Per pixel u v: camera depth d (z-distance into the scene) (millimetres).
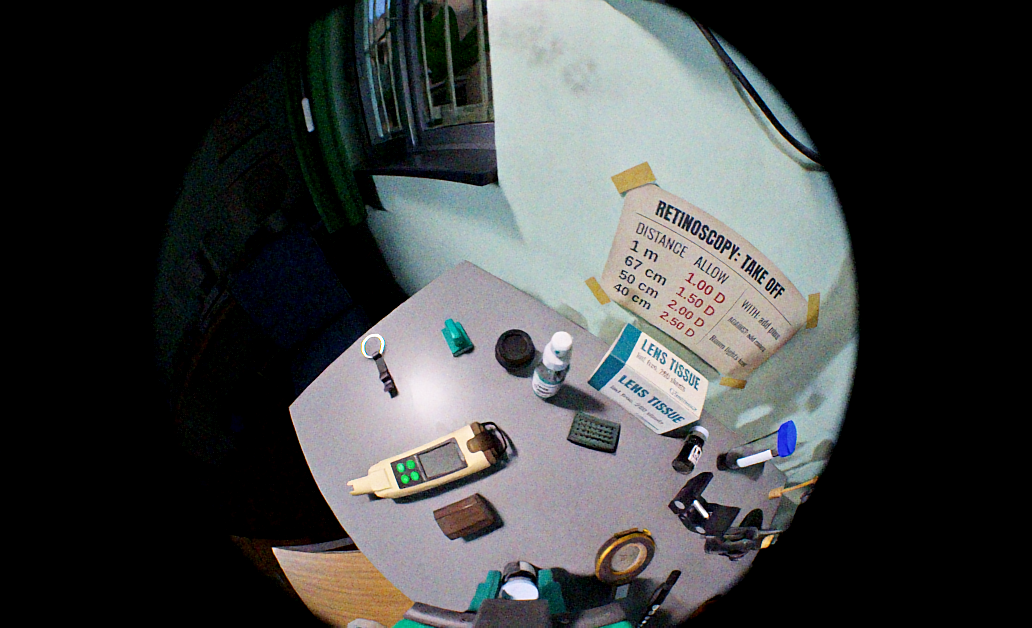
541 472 168
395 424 199
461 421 204
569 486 157
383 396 219
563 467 170
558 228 201
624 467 160
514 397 219
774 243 55
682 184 94
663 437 171
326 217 426
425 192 314
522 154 166
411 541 118
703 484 90
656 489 136
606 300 214
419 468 151
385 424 198
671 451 159
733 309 108
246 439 620
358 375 235
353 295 1456
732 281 100
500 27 59
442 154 307
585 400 211
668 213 115
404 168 268
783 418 72
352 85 325
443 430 197
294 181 637
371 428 194
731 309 110
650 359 161
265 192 588
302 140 233
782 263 55
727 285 105
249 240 524
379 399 217
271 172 542
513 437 192
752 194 54
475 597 52
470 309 296
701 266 117
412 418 205
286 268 489
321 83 133
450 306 301
